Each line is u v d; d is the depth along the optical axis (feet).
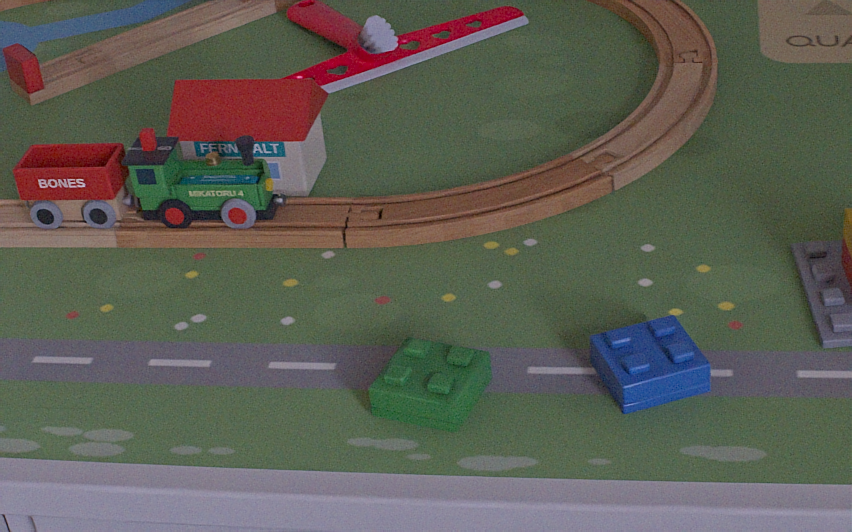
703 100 3.337
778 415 2.496
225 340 2.826
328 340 2.795
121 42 3.905
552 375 2.645
